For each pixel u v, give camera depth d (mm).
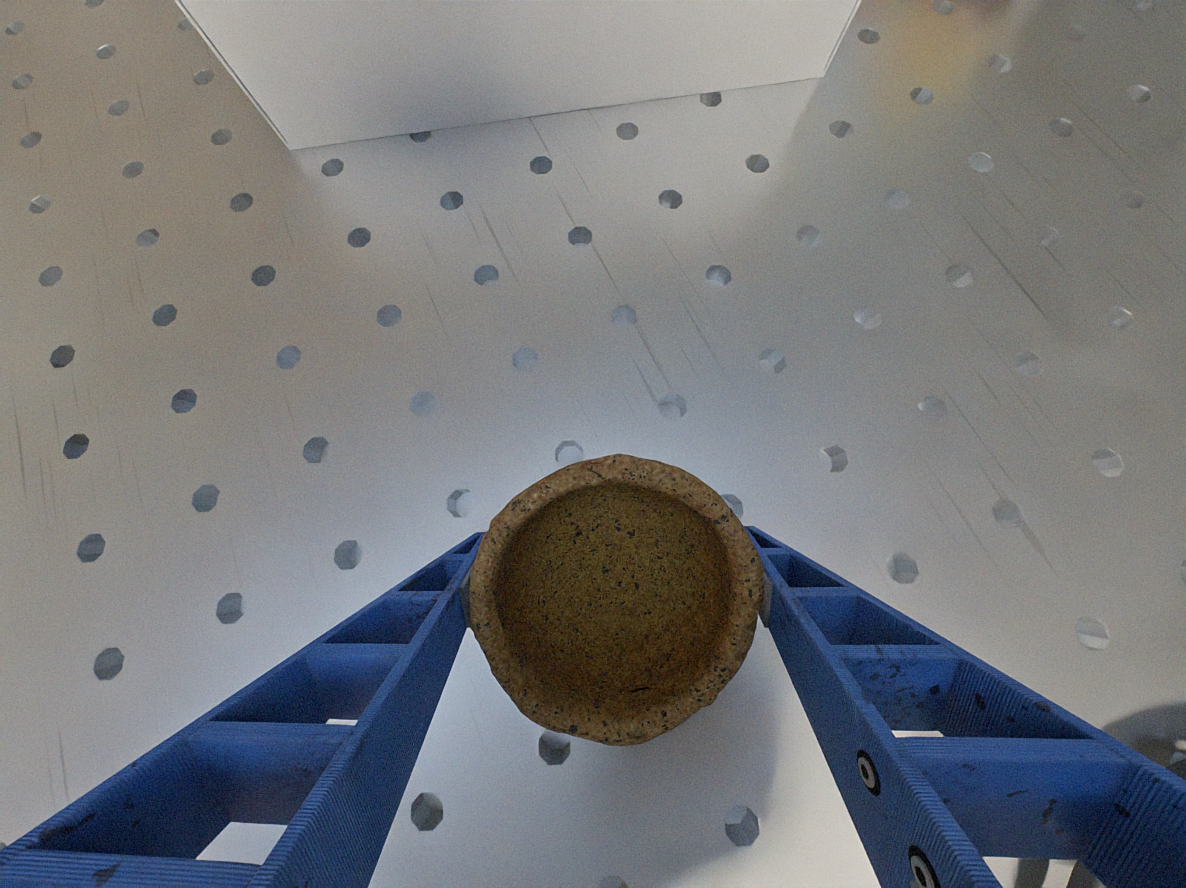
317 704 74
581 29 189
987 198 203
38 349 199
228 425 186
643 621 113
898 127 215
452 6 174
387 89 202
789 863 141
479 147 220
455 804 148
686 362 187
